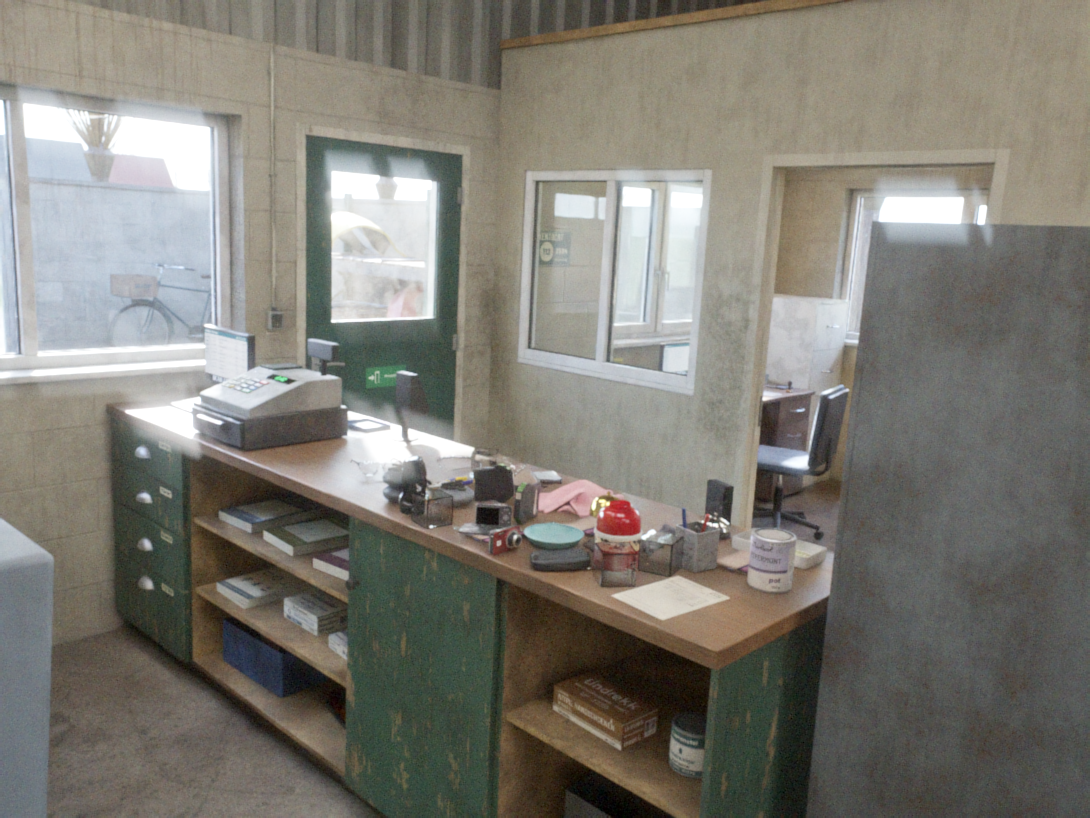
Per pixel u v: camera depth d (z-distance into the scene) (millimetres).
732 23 3895
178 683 3445
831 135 3643
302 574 2840
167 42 3624
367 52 4292
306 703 3132
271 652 3169
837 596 1857
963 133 3309
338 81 4176
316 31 4068
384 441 3257
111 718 3193
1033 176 3169
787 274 7031
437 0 4523
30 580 767
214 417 3107
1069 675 1580
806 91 3697
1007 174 3224
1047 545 1582
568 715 2232
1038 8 3115
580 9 5222
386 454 3077
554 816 2456
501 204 4944
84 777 2863
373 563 2517
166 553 3424
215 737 3105
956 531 1684
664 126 4177
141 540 3530
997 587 1645
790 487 6328
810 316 6395
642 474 4459
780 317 6553
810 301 6384
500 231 4969
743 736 1899
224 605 3217
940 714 1738
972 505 1660
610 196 4441
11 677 769
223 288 4067
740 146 3922
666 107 4160
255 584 3317
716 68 3967
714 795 1851
